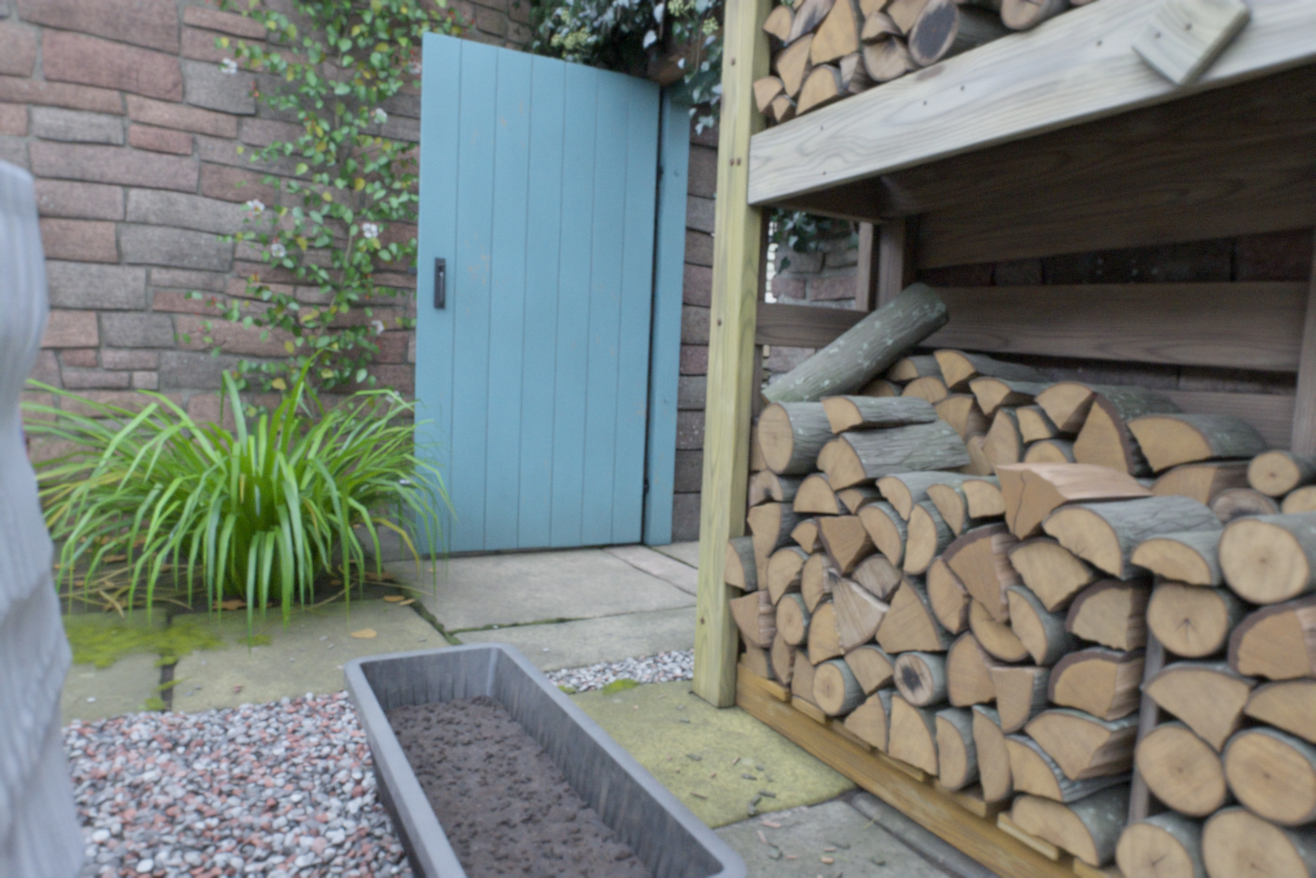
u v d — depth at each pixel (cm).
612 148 321.2
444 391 302.1
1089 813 106.5
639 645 221.5
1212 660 93.9
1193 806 94.1
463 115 295.0
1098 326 152.9
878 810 140.4
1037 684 110.0
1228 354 133.2
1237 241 137.9
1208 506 116.0
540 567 304.0
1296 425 120.7
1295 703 83.9
